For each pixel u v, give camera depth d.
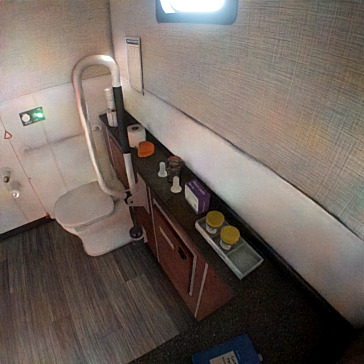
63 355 0.991
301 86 0.399
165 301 1.328
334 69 0.324
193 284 0.956
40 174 1.529
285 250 0.600
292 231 0.555
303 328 0.482
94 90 1.432
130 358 1.031
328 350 0.423
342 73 0.314
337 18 0.276
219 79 0.606
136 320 1.218
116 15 1.094
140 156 1.104
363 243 0.371
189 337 0.485
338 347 0.395
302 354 0.427
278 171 0.539
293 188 0.508
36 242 1.623
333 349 0.408
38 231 1.714
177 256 0.939
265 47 0.433
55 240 1.657
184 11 0.599
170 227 0.902
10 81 1.068
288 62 0.401
